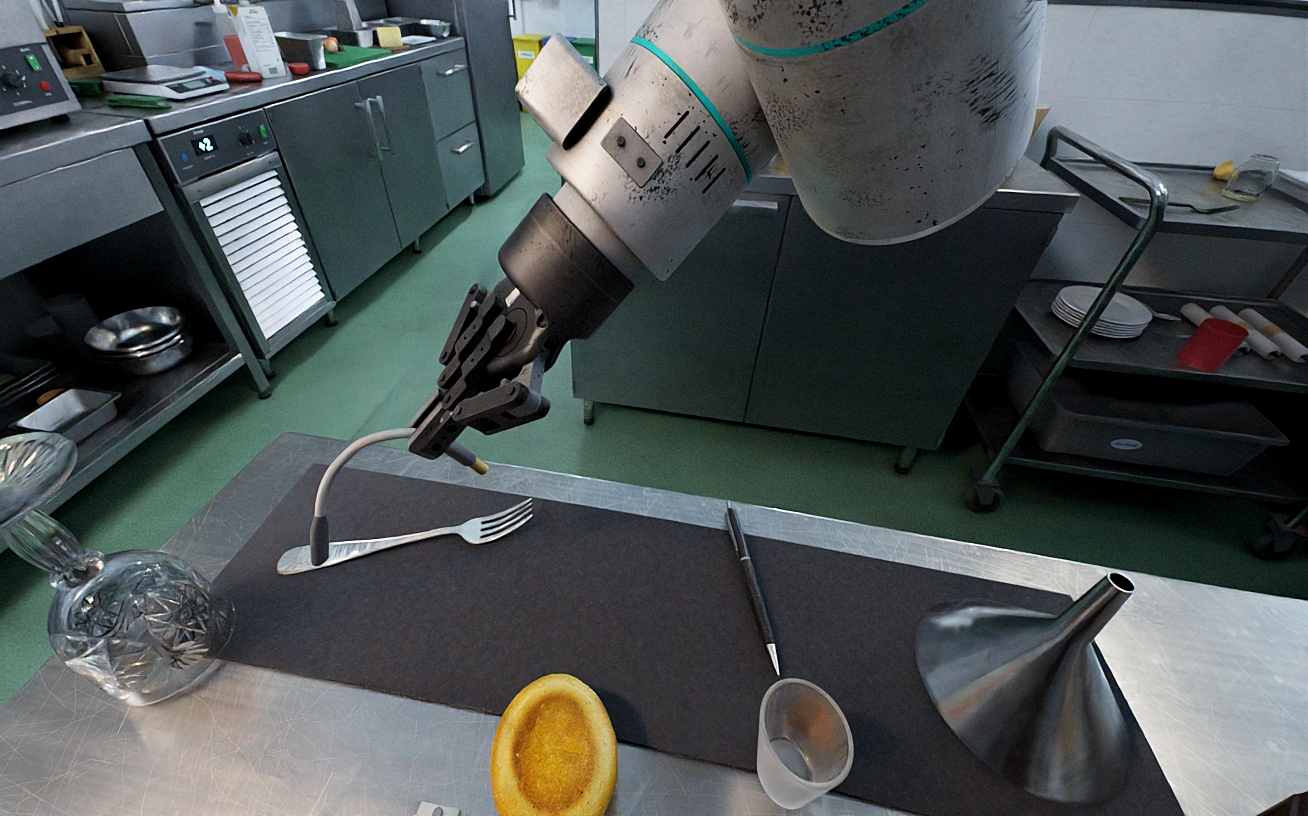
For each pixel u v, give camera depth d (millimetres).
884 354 1466
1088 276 1699
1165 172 1427
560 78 258
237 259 1755
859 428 1628
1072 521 1639
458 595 400
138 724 337
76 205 1323
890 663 373
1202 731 354
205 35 1994
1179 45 1353
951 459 1821
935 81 174
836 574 424
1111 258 1658
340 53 2284
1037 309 1540
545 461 1745
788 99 193
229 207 1833
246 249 1791
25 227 1233
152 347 1627
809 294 1400
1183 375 1307
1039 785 319
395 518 452
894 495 1687
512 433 1844
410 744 330
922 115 185
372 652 367
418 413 338
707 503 479
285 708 344
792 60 175
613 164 258
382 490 475
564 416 1921
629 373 1660
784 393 1600
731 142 261
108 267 1778
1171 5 1310
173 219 1551
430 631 379
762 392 1613
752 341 1513
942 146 198
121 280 1802
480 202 3552
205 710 343
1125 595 288
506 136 3668
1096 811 316
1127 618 413
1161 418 1704
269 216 1863
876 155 201
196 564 420
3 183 1177
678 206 268
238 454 1735
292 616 386
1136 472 1525
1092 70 1407
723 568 424
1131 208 1175
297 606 392
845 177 216
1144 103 1430
